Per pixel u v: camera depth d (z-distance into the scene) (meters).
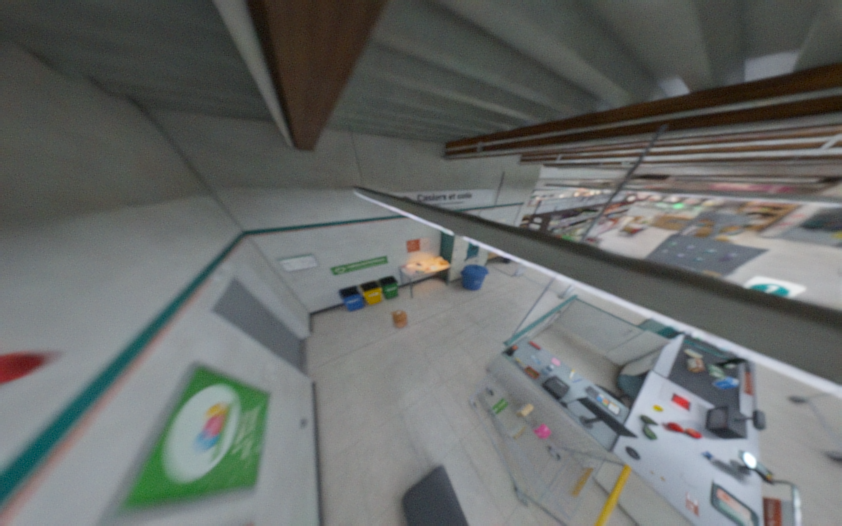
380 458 1.736
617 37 0.753
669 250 4.190
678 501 1.124
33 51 0.842
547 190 10.468
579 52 0.739
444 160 2.977
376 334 3.070
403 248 3.665
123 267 0.841
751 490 1.169
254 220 2.162
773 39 0.748
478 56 0.802
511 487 1.588
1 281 0.532
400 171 2.712
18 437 0.465
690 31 0.611
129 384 0.700
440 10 0.640
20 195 0.634
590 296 4.151
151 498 0.626
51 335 0.576
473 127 1.902
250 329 1.813
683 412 1.553
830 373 0.155
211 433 0.897
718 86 0.985
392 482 1.603
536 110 1.479
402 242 3.557
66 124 0.859
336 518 1.431
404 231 3.421
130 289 0.832
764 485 1.623
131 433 0.653
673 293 0.214
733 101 0.953
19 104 0.729
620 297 0.260
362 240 3.073
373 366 2.561
